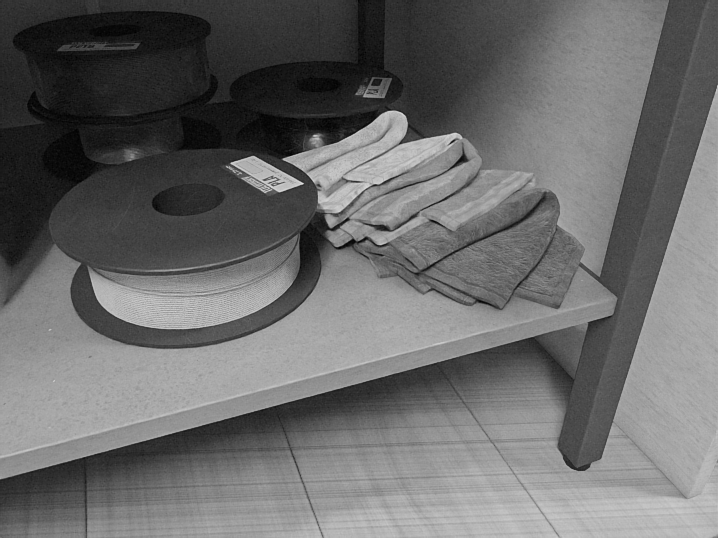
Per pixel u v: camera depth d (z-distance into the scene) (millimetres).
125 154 686
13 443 369
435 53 865
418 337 450
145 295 438
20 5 763
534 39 656
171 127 706
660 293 560
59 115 632
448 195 535
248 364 426
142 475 602
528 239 518
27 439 372
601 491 587
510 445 633
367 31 872
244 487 591
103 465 612
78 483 595
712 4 370
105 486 592
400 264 508
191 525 557
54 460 376
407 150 587
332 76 755
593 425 565
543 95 661
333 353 436
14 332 455
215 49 870
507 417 664
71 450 376
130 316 455
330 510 570
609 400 553
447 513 567
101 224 454
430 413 669
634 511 569
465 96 812
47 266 528
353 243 559
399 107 1018
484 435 643
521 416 665
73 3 782
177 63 639
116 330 451
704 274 510
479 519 562
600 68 575
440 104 881
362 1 859
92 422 383
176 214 518
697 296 521
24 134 777
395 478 599
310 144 695
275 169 532
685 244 523
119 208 474
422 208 523
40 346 442
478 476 601
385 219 513
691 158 431
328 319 467
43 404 396
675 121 408
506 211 525
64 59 601
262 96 693
